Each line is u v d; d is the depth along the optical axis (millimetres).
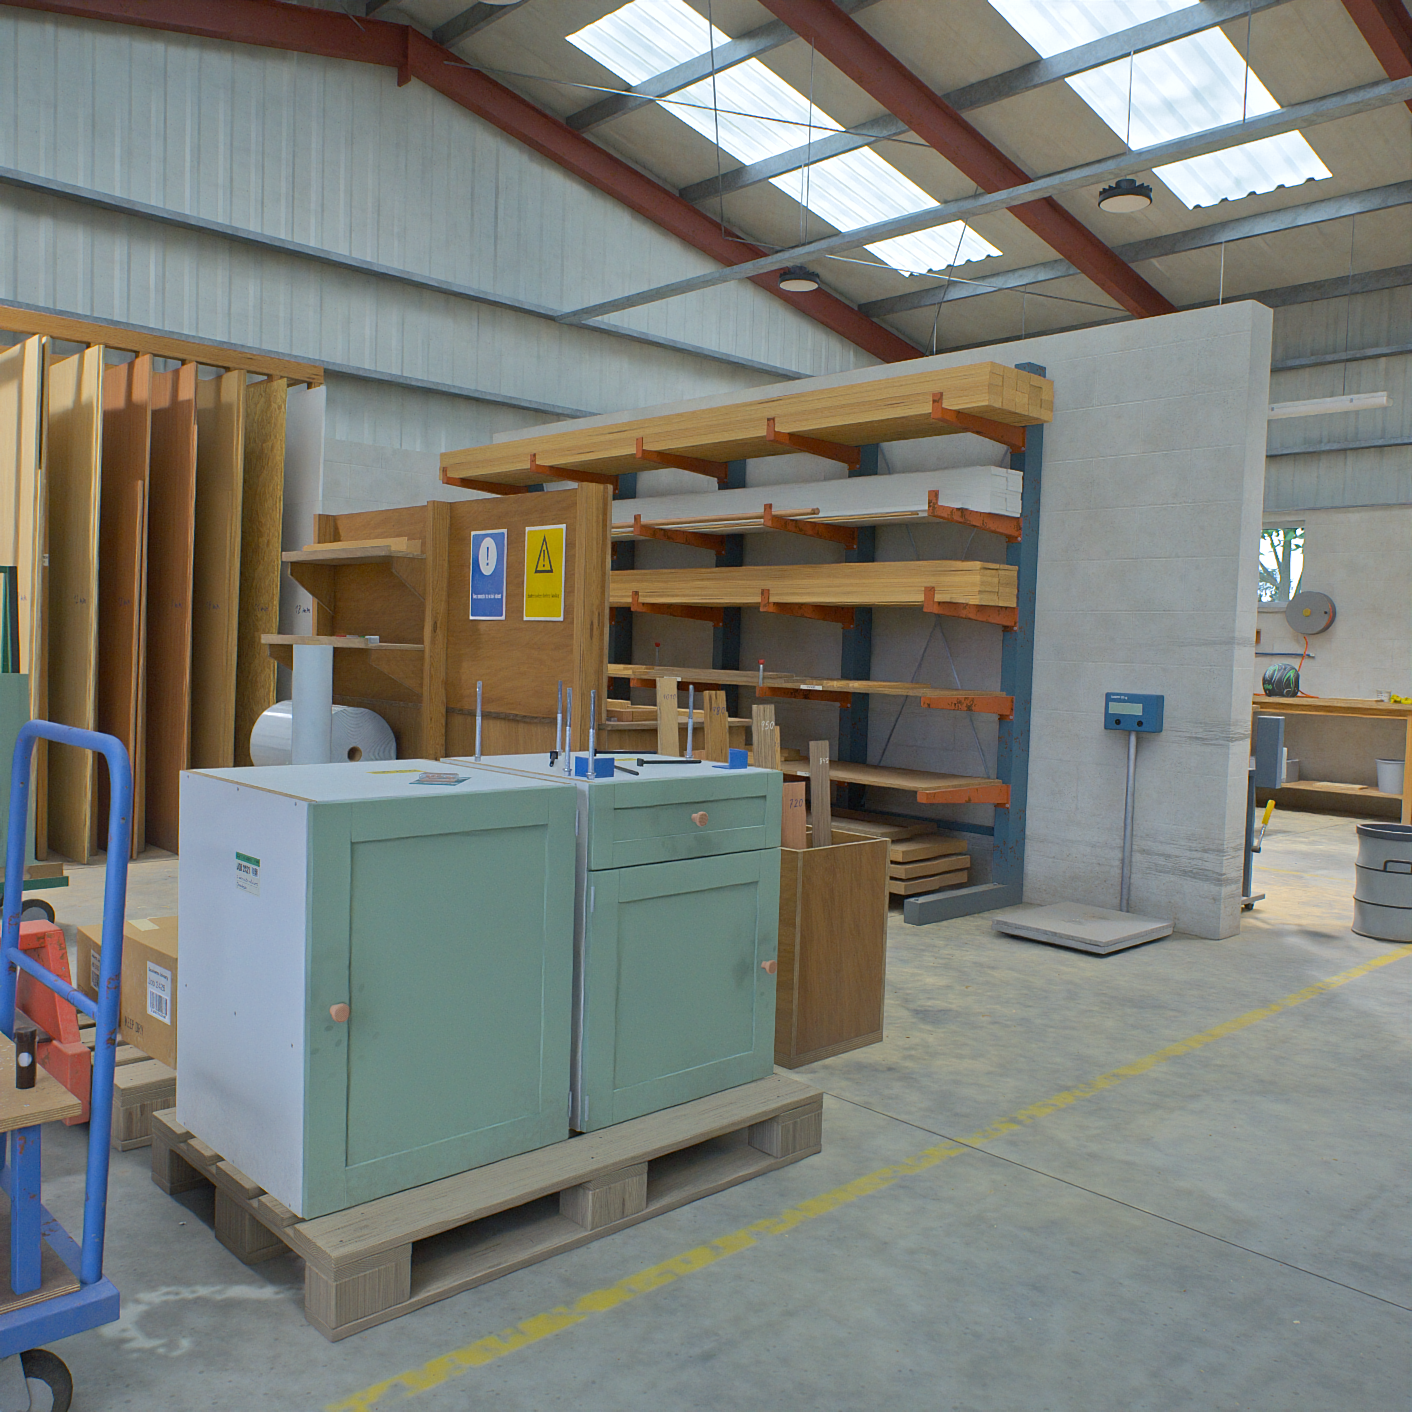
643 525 6551
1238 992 4338
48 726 1949
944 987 4282
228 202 7686
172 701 6292
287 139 7918
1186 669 5211
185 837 2488
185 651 6188
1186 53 7481
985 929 5201
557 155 9203
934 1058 3532
